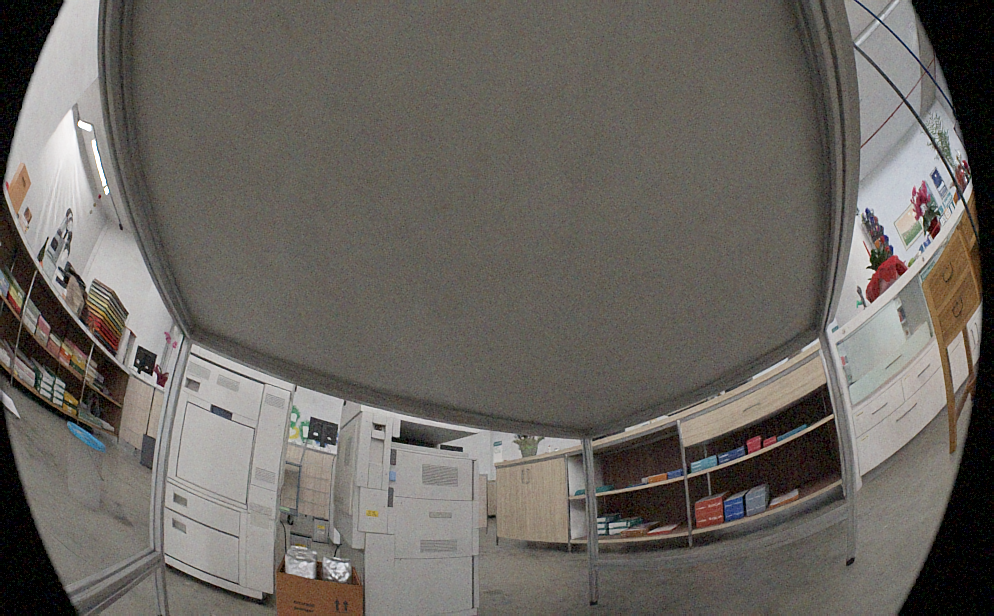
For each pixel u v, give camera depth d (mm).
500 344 670
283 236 396
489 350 694
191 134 235
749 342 737
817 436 1284
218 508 735
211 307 556
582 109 270
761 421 1711
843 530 440
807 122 212
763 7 138
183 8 119
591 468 1426
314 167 312
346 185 337
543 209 375
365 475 1063
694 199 346
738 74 205
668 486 2354
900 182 1819
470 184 346
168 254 397
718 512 1502
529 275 480
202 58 172
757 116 234
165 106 191
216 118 232
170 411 503
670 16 182
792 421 1533
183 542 557
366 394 935
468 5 196
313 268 458
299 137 278
